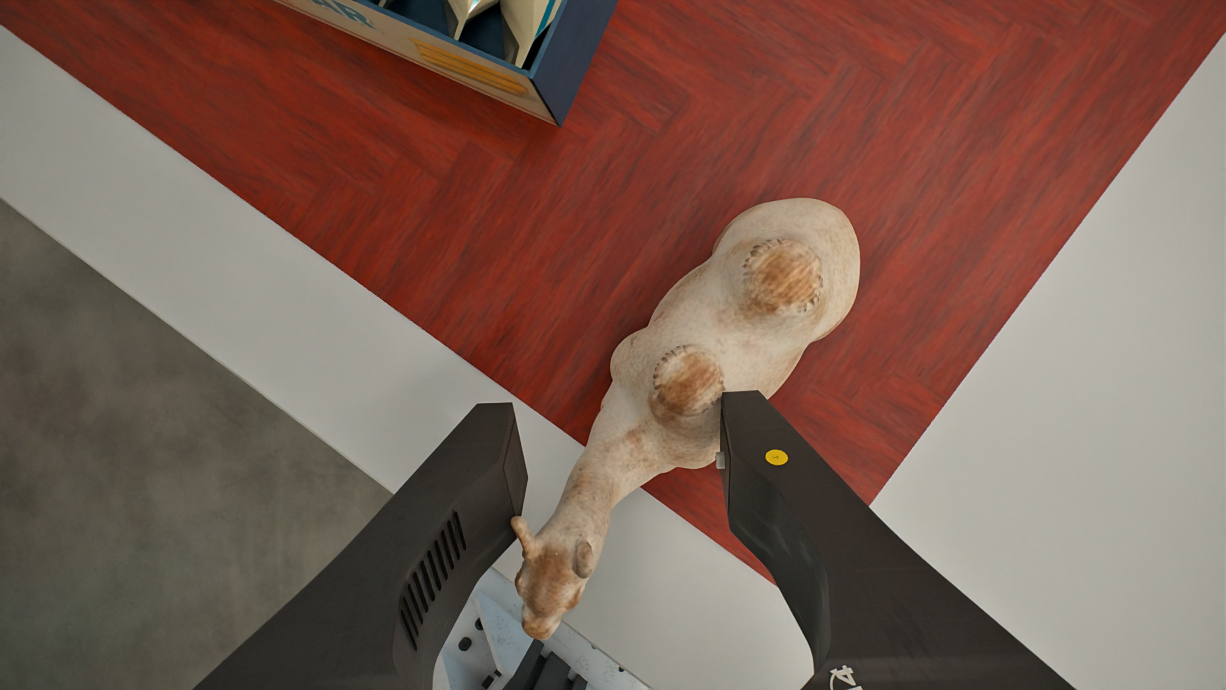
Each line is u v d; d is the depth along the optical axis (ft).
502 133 0.725
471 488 0.429
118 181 0.783
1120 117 0.652
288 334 0.759
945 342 0.671
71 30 0.784
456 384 0.736
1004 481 0.670
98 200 0.786
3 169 0.800
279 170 0.755
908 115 0.675
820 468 0.418
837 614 0.331
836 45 0.683
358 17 0.657
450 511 0.414
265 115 0.757
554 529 0.480
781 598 0.695
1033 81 0.661
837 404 0.684
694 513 0.701
